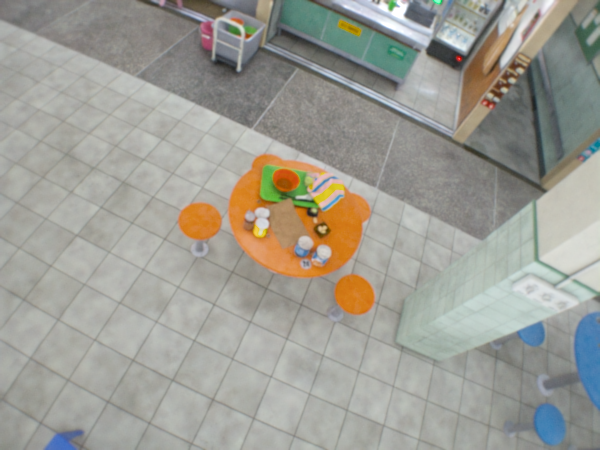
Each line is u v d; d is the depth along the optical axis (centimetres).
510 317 205.7
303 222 233.2
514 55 353.6
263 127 373.9
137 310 249.5
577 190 155.4
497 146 472.4
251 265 290.7
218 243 293.1
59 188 280.3
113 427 208.6
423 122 452.9
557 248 153.9
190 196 308.9
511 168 455.1
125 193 294.1
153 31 413.7
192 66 396.6
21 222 257.5
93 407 211.1
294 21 446.8
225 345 253.4
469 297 208.8
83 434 201.7
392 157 401.6
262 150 357.0
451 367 288.5
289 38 475.4
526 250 174.6
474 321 222.8
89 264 256.5
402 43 420.6
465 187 409.0
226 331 258.7
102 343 232.0
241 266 288.0
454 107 493.0
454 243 359.6
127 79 361.7
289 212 234.2
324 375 260.2
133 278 260.3
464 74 526.1
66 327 230.5
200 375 238.7
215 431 223.2
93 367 222.9
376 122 426.8
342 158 379.9
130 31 403.8
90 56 366.4
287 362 258.4
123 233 275.9
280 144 367.4
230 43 382.3
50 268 247.0
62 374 215.4
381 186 373.6
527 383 298.1
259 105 389.9
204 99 373.8
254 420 232.7
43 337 223.0
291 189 234.0
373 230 341.0
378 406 257.9
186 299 263.0
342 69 467.5
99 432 204.9
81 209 276.5
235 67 414.1
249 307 272.4
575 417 291.8
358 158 386.3
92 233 269.1
